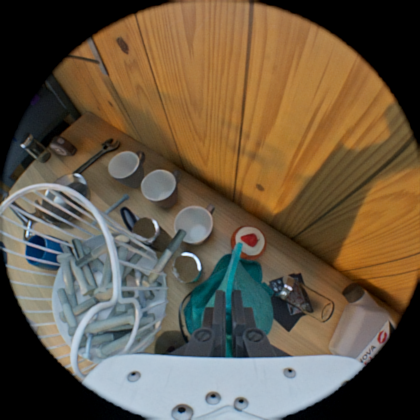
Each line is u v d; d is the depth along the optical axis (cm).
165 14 17.1
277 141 23.5
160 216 47.5
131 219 45.0
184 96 27.6
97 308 13.5
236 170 35.3
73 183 51.6
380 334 29.4
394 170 15.9
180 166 52.2
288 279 36.0
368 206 21.6
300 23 11.5
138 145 56.8
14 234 47.8
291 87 16.8
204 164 41.8
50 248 36.7
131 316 32.5
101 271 39.2
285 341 35.7
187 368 5.6
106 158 55.7
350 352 29.0
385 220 21.2
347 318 33.3
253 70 17.7
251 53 16.3
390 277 28.8
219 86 22.1
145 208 48.6
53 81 58.6
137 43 23.5
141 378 5.2
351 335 30.4
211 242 44.3
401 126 12.5
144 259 42.6
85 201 21.2
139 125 47.2
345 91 13.9
